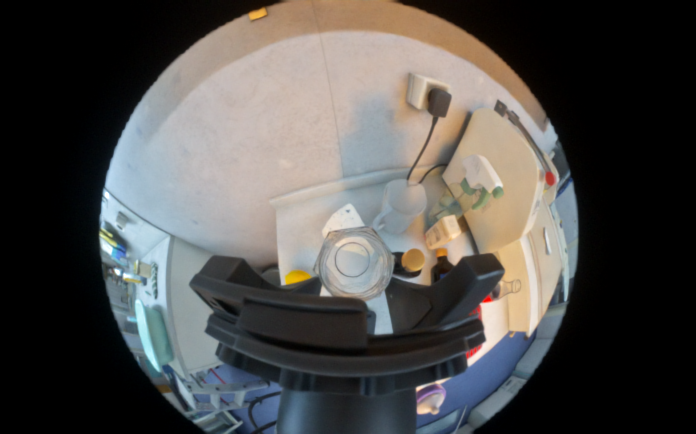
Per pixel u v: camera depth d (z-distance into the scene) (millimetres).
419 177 395
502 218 185
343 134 252
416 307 67
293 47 75
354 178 365
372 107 200
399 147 300
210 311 452
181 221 312
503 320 195
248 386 574
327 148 278
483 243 260
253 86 117
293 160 286
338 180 368
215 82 76
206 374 531
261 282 53
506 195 160
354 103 190
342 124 229
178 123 91
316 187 368
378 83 152
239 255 706
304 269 336
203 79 56
